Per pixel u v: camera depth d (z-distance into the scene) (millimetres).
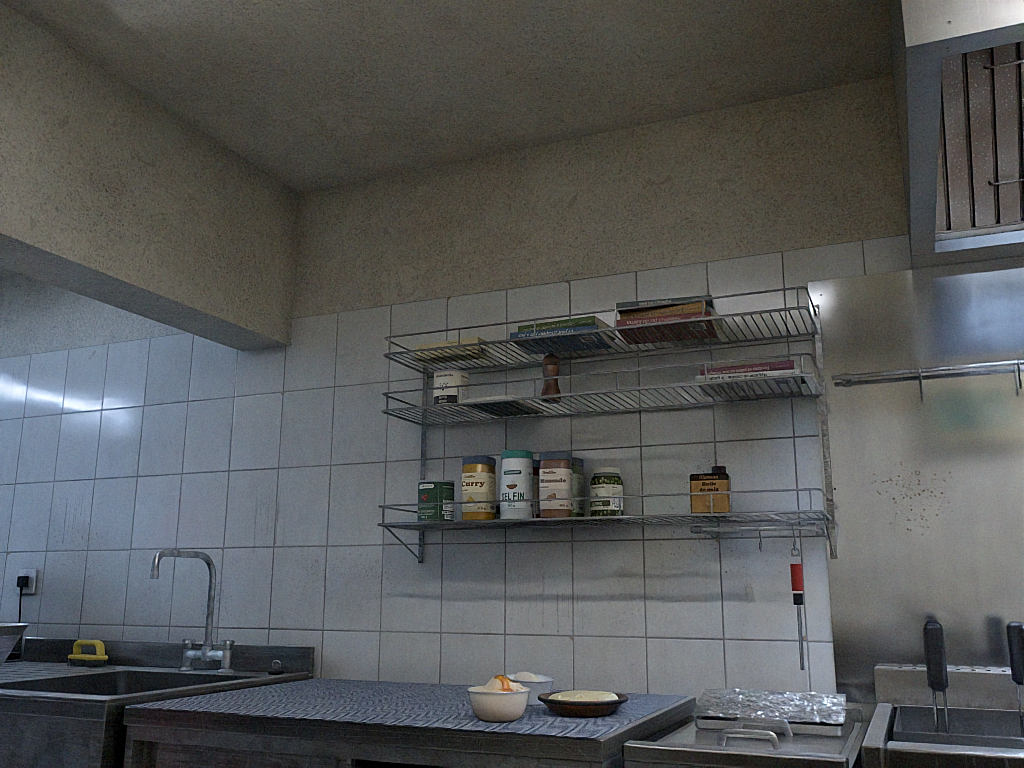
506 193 2796
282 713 1909
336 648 2713
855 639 2159
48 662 3100
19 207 2110
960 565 2103
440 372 2558
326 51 2299
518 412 2552
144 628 3015
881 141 2374
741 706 1983
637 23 2182
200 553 2773
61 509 3273
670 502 2403
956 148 2076
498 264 2757
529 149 2795
